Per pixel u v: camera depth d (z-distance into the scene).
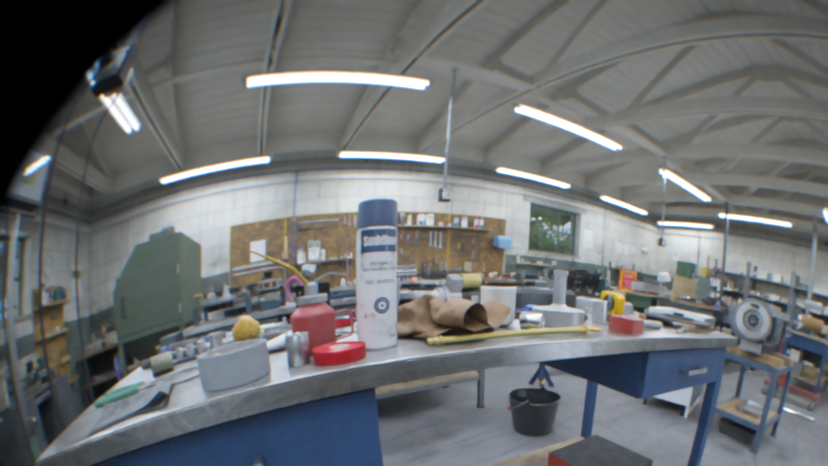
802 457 2.230
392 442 2.150
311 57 1.319
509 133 4.152
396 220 0.471
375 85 2.544
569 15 1.676
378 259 0.473
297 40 1.314
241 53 1.090
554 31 1.964
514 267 6.006
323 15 1.104
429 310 0.625
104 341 2.135
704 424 1.283
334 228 4.009
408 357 0.488
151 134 1.332
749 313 1.985
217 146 2.358
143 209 2.061
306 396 0.419
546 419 2.251
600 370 1.015
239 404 0.364
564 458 1.455
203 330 1.357
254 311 1.675
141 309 1.286
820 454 2.300
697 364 1.057
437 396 2.916
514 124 4.013
